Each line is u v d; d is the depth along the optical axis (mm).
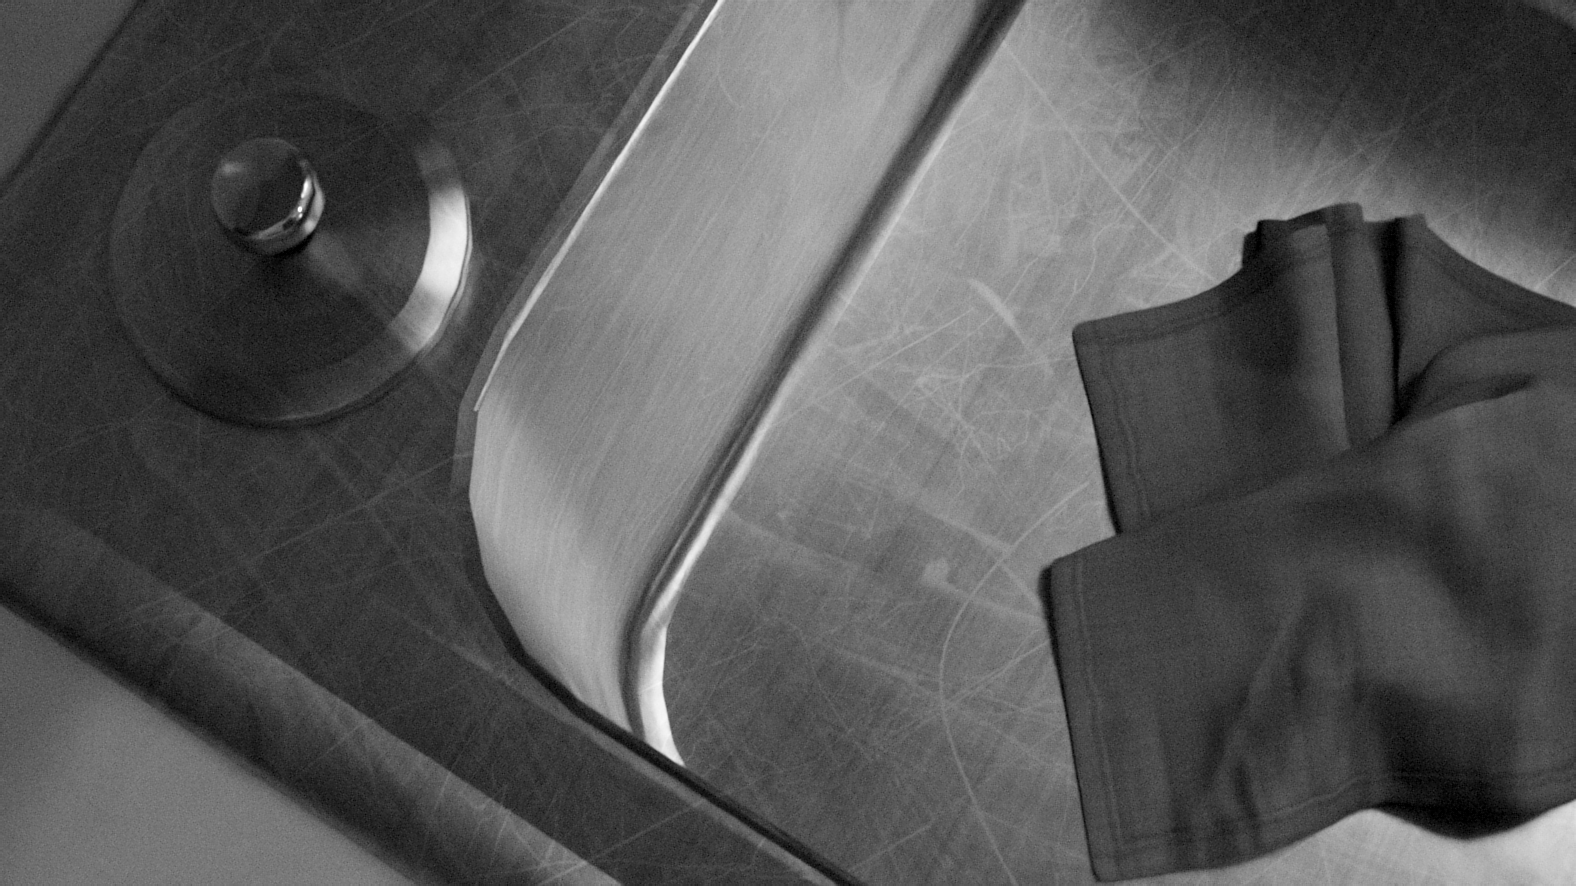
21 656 379
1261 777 525
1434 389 549
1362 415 558
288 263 390
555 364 423
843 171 543
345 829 367
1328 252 562
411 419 389
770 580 557
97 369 393
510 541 421
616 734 372
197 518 384
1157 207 589
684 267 466
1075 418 570
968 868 533
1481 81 599
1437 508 523
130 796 371
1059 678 548
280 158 377
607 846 364
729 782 541
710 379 521
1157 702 541
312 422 388
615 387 461
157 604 378
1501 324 575
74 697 377
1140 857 532
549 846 364
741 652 552
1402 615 524
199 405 388
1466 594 523
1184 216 588
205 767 372
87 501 385
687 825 365
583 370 439
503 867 362
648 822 366
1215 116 597
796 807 539
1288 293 558
